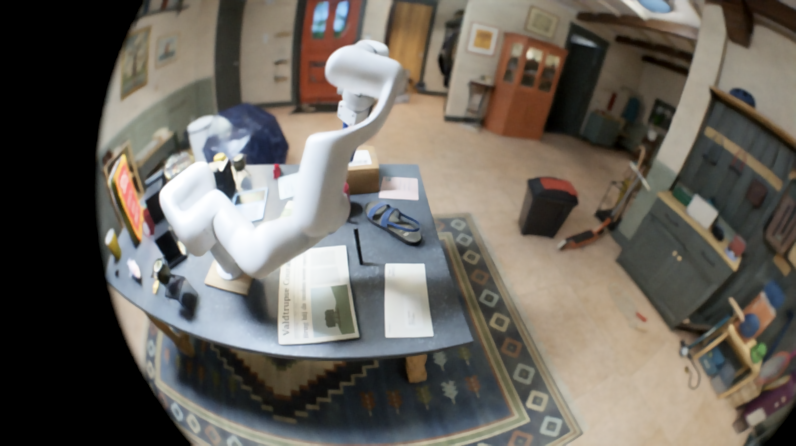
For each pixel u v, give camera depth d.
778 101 0.653
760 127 0.875
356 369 0.861
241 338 0.278
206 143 1.106
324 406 0.625
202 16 1.076
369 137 0.372
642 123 5.371
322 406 0.620
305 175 0.310
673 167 1.673
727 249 1.011
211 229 0.249
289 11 2.575
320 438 0.467
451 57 4.722
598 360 1.137
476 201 2.359
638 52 4.652
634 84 5.226
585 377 1.035
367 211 0.754
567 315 1.431
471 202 2.326
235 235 0.275
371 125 0.353
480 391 0.924
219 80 2.053
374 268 0.596
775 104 0.691
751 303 0.776
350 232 0.677
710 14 0.973
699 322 1.300
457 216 2.093
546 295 1.558
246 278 0.399
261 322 0.341
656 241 1.590
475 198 2.399
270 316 0.366
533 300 1.504
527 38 3.325
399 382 0.876
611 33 4.158
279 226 0.321
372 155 0.886
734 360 0.789
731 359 0.825
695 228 1.253
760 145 0.899
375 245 0.665
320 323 0.408
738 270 1.052
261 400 0.462
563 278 1.723
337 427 0.559
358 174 0.797
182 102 1.408
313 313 0.421
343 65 0.319
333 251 0.590
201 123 1.111
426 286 0.592
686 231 1.333
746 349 0.638
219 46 1.730
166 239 0.239
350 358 0.377
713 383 0.765
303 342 0.353
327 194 0.327
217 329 0.249
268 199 0.669
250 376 0.532
